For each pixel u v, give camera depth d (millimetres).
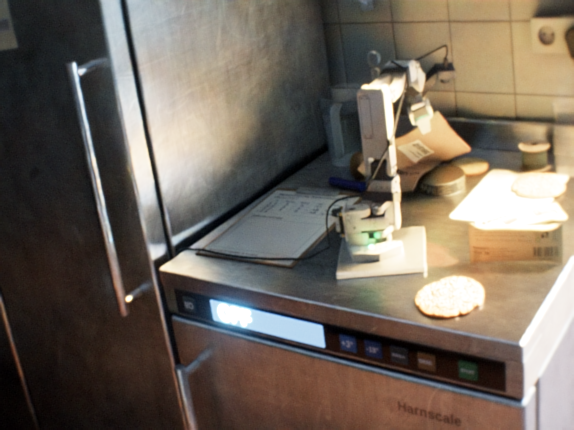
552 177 1579
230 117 1709
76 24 1451
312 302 1326
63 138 1591
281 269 1450
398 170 1697
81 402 1913
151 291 1585
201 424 1640
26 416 2132
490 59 1765
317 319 1336
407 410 1284
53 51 1518
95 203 1496
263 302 1395
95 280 1692
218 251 1552
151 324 1623
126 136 1475
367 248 1405
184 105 1592
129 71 1465
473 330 1162
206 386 1584
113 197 1556
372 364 1311
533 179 1581
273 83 1822
